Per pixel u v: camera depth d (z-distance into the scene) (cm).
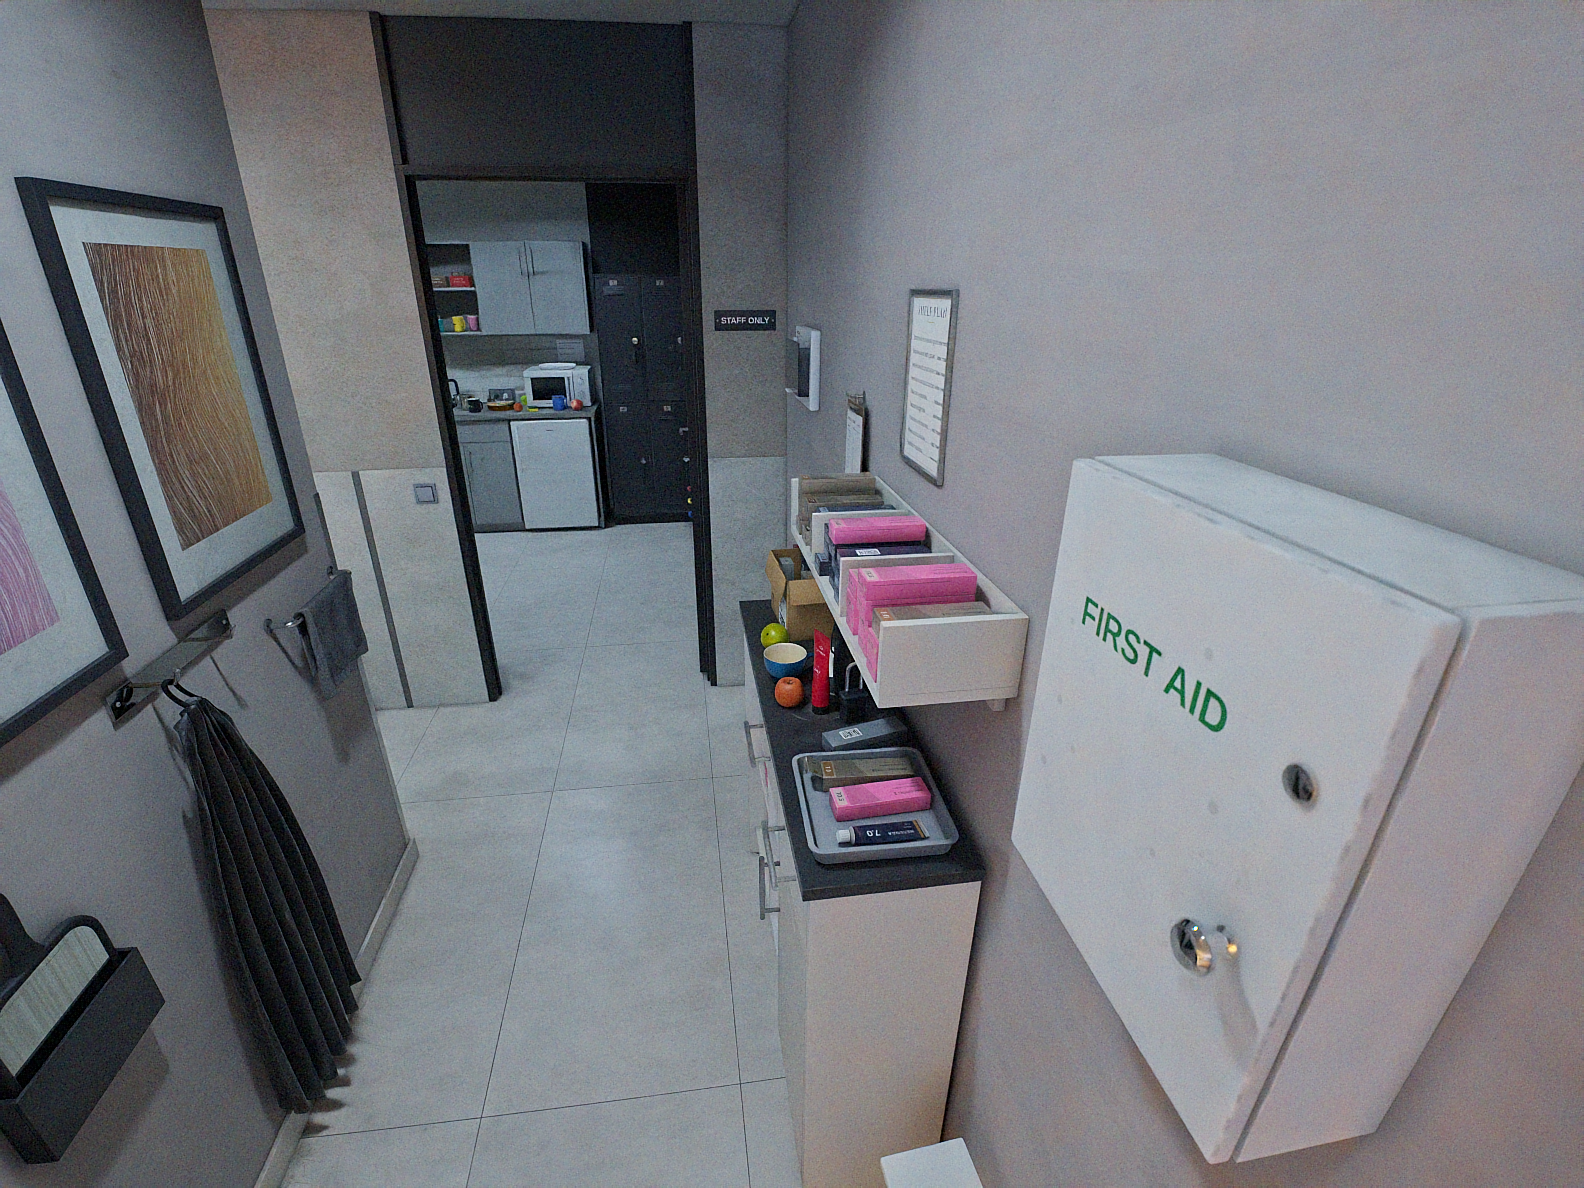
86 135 114.7
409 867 231.4
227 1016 139.0
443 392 278.3
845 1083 129.6
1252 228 54.9
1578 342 34.7
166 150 134.3
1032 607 95.1
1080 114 76.8
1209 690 44.6
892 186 142.7
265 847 143.7
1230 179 56.7
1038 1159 101.1
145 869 120.7
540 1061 176.2
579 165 255.1
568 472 537.7
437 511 291.9
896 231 142.0
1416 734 32.9
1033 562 94.1
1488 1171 40.6
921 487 136.5
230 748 132.6
